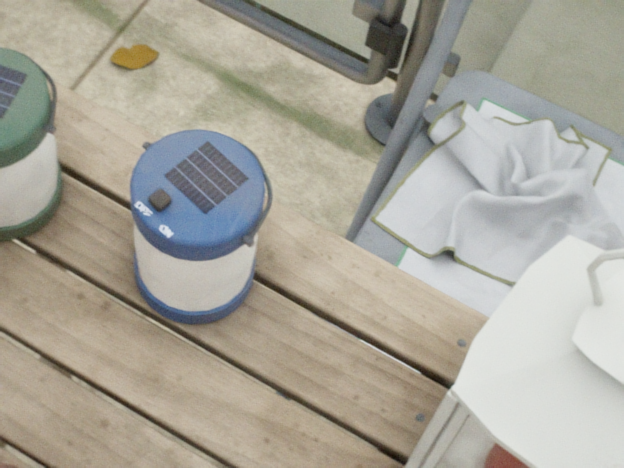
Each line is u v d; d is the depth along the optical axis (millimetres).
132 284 901
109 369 868
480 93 1344
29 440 836
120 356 873
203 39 1904
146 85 1851
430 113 1300
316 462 851
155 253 813
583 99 1960
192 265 808
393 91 1894
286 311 904
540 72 1977
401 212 1259
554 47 2005
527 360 650
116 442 843
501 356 662
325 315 913
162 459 840
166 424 854
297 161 1814
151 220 781
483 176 1262
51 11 1902
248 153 813
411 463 778
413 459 770
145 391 863
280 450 852
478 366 666
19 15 1892
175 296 854
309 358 888
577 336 622
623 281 637
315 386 878
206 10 1932
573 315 656
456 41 2166
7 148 798
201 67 1878
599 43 2020
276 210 943
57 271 900
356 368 888
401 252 1239
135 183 793
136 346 878
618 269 695
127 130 964
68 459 833
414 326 908
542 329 660
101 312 888
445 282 1227
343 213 1780
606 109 1955
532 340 658
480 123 1291
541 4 2047
